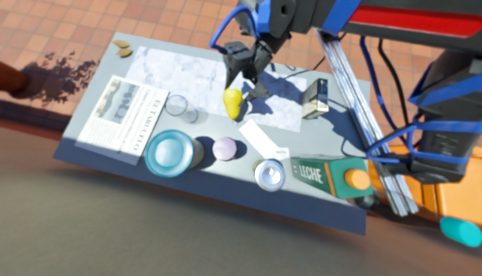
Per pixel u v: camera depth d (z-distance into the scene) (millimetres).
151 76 458
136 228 247
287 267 237
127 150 399
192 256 214
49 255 168
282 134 416
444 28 116
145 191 406
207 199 453
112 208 289
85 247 189
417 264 346
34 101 1294
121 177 473
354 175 199
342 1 139
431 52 1412
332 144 410
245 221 364
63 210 250
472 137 174
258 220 387
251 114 429
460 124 168
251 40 1443
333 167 218
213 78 456
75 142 411
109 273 163
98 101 431
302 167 319
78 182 368
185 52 479
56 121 1252
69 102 1292
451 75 137
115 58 474
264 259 243
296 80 455
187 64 468
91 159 400
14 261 153
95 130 411
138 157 394
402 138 246
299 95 443
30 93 1312
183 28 1476
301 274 228
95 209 273
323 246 330
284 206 374
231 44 216
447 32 117
